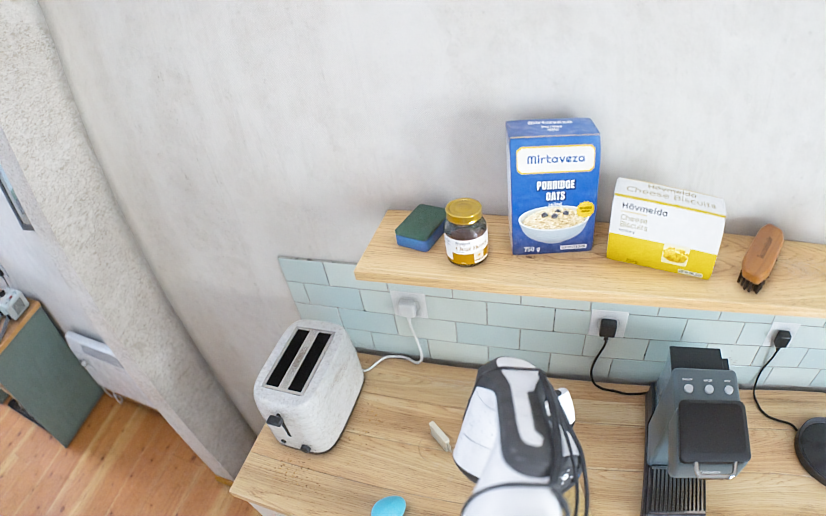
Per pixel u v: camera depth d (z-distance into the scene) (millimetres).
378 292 1122
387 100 811
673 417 725
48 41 902
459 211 750
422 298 1089
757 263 613
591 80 676
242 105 904
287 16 753
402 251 851
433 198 917
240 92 885
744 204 700
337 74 805
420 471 982
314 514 928
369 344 1265
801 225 670
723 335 885
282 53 805
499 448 466
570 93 702
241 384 1697
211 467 1839
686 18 551
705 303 642
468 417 627
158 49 864
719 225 606
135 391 1999
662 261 697
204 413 1667
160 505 1829
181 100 937
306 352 1051
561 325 1015
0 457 2058
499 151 810
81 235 1123
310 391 965
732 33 532
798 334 805
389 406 1131
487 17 665
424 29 708
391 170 904
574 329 1011
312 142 915
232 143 975
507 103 749
